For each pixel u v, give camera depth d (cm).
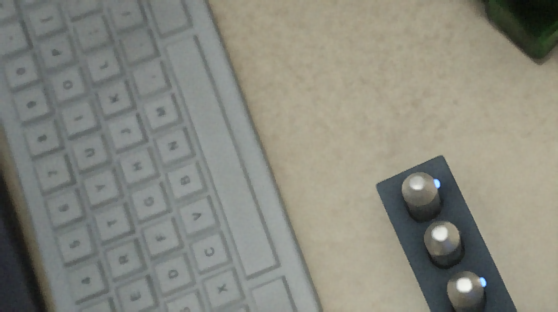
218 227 47.7
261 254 47.0
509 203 48.5
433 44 51.3
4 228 48.3
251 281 46.9
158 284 47.0
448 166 47.0
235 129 49.2
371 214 48.7
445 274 45.4
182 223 47.8
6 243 48.1
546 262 47.5
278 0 52.5
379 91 50.7
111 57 50.5
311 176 49.5
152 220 48.0
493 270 45.3
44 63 50.7
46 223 48.3
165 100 49.6
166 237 47.5
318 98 50.8
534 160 49.1
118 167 49.0
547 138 49.4
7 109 50.2
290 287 46.7
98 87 50.3
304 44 51.7
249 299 46.6
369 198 49.0
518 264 47.6
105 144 49.2
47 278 47.6
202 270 46.9
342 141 50.0
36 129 49.5
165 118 49.3
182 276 46.9
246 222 47.5
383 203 46.7
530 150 49.3
